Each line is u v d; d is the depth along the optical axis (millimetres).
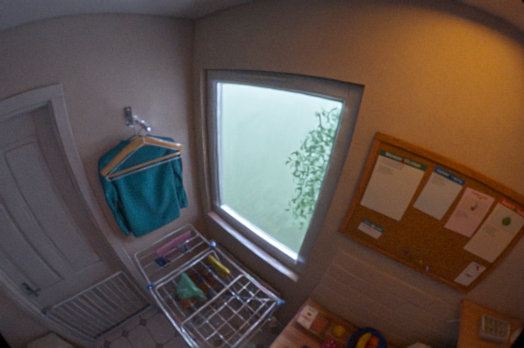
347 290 738
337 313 836
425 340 482
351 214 611
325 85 578
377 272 606
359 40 421
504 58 171
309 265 866
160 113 932
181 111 1032
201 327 1336
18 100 338
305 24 499
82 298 840
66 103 531
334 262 741
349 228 637
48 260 619
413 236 476
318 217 784
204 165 1215
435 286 448
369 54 420
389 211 516
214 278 1844
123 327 1128
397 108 425
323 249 771
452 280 390
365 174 535
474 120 288
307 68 558
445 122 346
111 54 606
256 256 1178
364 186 554
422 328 492
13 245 424
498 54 181
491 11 135
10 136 378
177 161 1039
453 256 384
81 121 614
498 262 259
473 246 332
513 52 141
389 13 336
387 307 609
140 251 1069
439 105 344
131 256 1059
